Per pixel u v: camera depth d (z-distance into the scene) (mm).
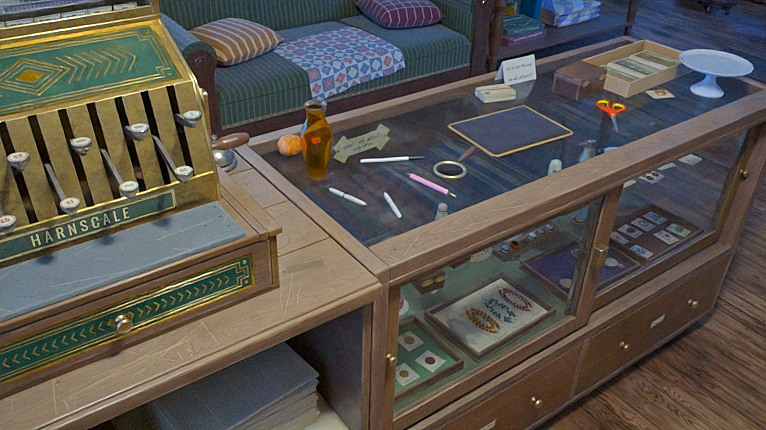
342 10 3975
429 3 3830
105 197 1078
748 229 3092
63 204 950
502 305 2003
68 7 1140
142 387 1025
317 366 1566
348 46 3562
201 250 1075
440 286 1641
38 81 1029
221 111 3100
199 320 1142
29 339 965
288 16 3788
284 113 3305
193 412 1374
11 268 1013
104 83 1063
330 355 1485
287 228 1369
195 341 1101
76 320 996
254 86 3162
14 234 1013
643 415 2188
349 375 1435
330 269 1265
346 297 1209
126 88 1070
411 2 3789
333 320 1415
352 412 1483
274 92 3218
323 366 1536
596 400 2233
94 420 992
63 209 947
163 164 1299
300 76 3283
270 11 3724
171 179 1132
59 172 1033
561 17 4674
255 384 1440
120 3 1186
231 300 1156
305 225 1380
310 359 1588
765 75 4644
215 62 2964
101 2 1167
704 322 2564
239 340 1107
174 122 1116
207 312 1144
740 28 5482
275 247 1166
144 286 1039
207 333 1117
